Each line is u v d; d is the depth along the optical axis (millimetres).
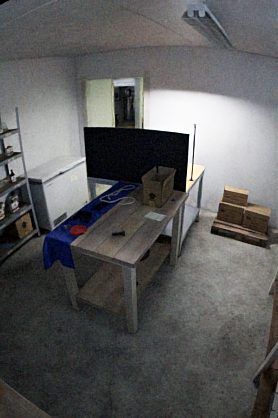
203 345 2146
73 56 3217
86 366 1979
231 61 2518
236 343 2139
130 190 2560
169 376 1915
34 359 1990
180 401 1730
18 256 3141
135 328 2234
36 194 3220
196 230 3594
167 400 1742
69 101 3661
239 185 3569
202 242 3367
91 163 2848
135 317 2149
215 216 3916
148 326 2328
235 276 2844
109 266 2658
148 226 2021
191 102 3140
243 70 2531
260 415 1378
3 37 1200
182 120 3364
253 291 2647
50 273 2891
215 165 3562
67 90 3505
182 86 3039
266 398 1479
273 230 3631
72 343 2158
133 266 1675
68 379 1867
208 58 2621
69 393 1764
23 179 2930
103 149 2676
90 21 1341
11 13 769
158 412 1660
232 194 3314
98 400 1734
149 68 3037
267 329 2233
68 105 3681
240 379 1844
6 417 810
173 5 1016
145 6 1057
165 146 2378
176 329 2296
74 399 1725
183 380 1880
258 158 3198
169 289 2703
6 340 2117
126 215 2159
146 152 2499
